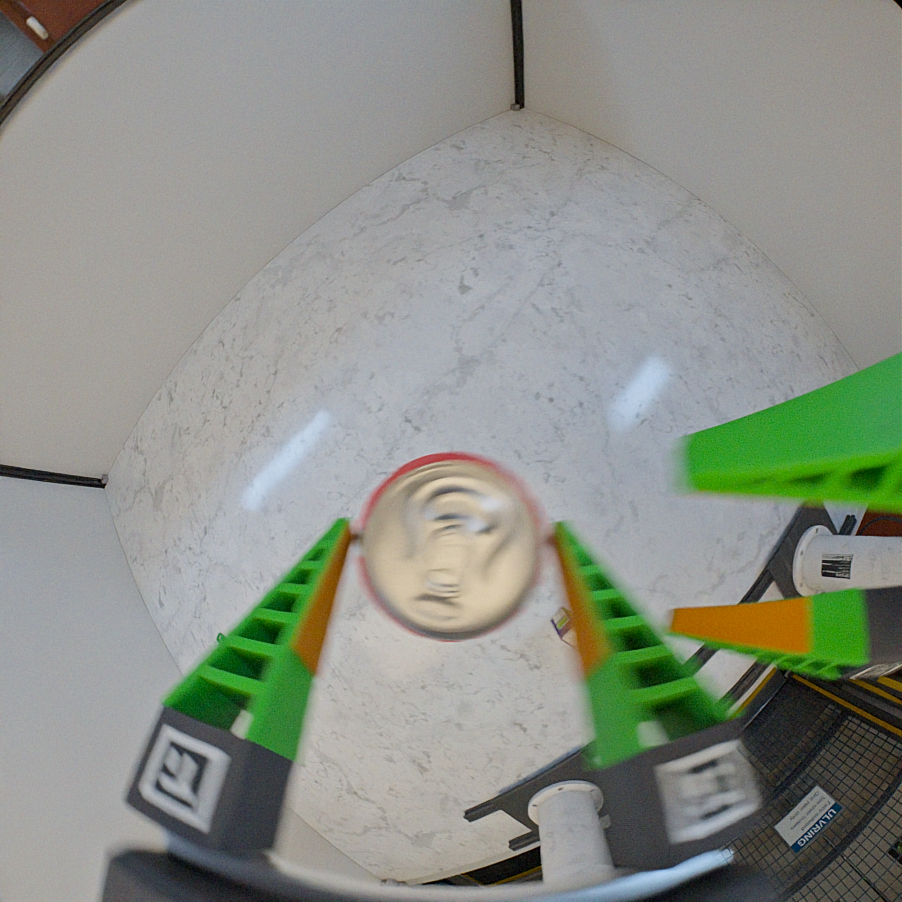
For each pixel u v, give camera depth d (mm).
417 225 554
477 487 92
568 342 472
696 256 455
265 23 175
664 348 445
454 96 492
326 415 518
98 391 474
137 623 485
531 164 544
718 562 383
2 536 267
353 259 564
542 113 573
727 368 421
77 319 342
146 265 396
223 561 513
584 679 62
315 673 64
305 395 531
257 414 543
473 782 385
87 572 439
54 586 341
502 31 353
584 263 488
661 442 427
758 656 61
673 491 413
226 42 171
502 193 539
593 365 460
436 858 354
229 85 242
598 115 474
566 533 92
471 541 87
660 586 396
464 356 495
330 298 556
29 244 181
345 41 272
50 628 283
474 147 578
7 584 237
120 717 300
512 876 888
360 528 98
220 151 335
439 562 87
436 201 559
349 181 568
